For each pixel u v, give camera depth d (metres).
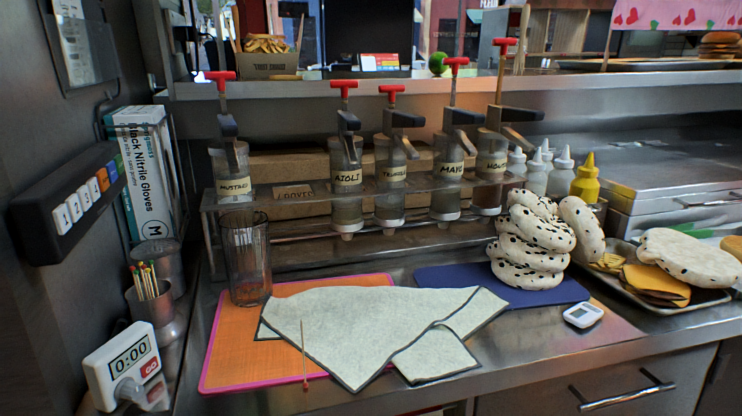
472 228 0.978
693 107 1.338
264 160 0.982
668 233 0.772
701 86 1.316
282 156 1.019
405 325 0.624
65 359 0.487
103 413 0.491
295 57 0.936
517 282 0.728
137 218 0.736
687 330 0.643
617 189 0.920
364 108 1.041
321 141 1.261
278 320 0.639
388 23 6.536
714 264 0.690
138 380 0.519
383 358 0.560
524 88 1.034
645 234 0.774
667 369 0.714
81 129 0.600
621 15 1.012
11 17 0.451
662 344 0.638
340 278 0.765
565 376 0.645
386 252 0.838
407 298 0.690
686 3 1.051
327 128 1.033
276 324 0.632
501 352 0.587
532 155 1.184
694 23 1.078
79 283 0.541
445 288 0.718
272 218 1.018
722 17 1.096
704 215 0.958
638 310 0.683
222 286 0.746
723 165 1.066
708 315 0.672
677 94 1.301
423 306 0.679
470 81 0.987
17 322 0.411
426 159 1.064
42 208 0.400
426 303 0.686
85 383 0.531
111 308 0.642
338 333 0.612
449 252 0.870
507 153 1.178
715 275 0.664
